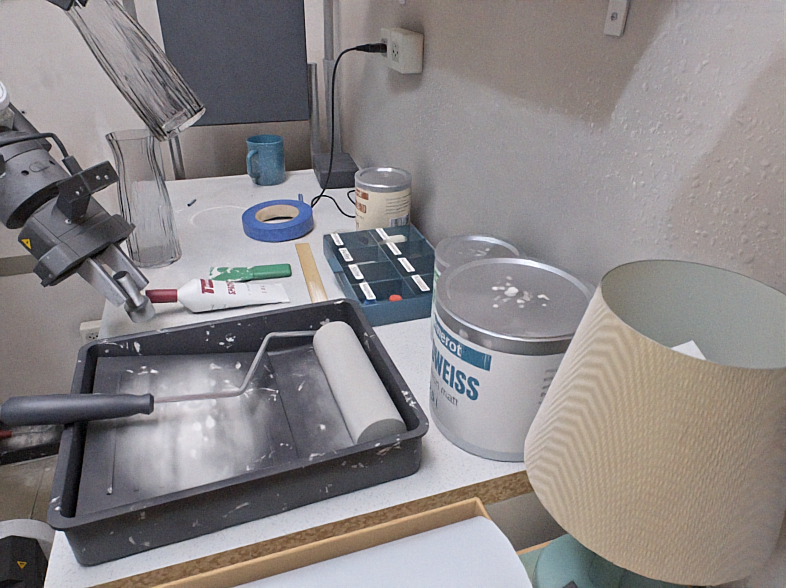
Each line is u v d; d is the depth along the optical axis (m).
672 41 0.436
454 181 0.870
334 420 0.576
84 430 0.511
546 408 0.373
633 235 0.510
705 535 0.301
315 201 1.072
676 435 0.286
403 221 0.968
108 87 1.300
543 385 0.485
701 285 0.370
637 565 0.318
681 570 0.311
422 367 0.662
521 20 0.630
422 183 1.004
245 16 1.133
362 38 1.221
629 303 0.389
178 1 1.082
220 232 0.991
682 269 0.368
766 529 0.310
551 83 0.594
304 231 0.976
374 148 1.258
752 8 0.369
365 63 1.228
